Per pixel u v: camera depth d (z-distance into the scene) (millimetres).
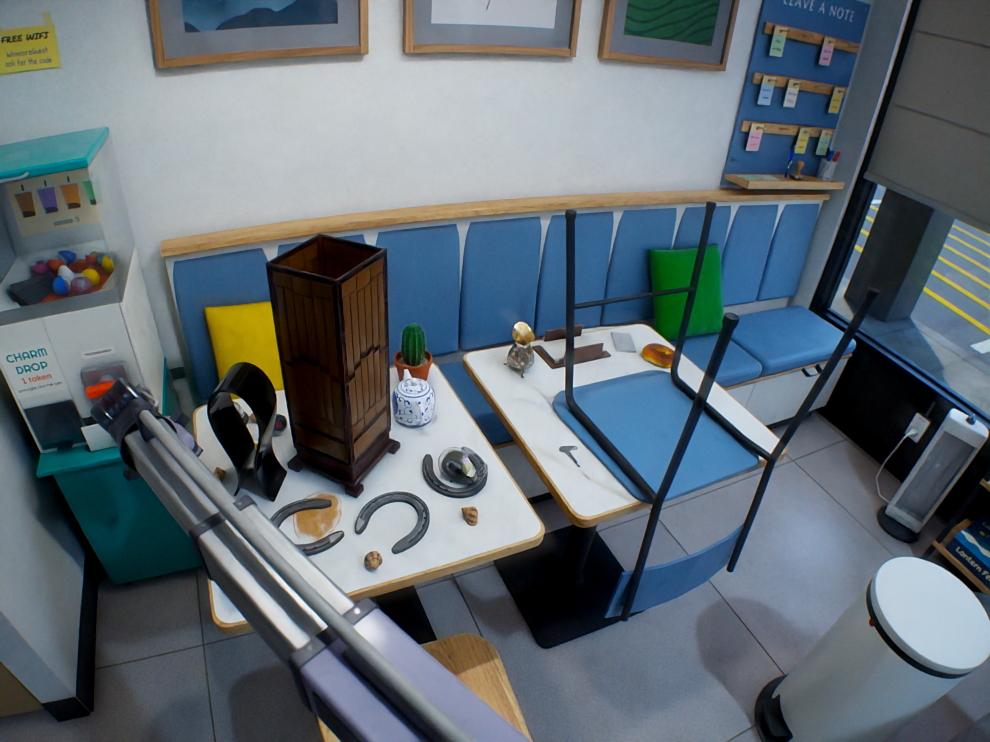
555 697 1517
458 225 1749
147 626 1624
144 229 1463
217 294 1585
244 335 1578
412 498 1089
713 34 1683
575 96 1683
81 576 1616
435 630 1681
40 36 1091
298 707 1467
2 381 1324
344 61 1399
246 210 1544
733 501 2128
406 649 476
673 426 1278
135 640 1583
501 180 1774
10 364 1161
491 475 1156
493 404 1356
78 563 1618
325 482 1124
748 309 2513
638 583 1172
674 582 1251
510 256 1872
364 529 1031
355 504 1082
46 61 1127
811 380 2303
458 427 1271
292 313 918
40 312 1134
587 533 1629
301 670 457
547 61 1584
